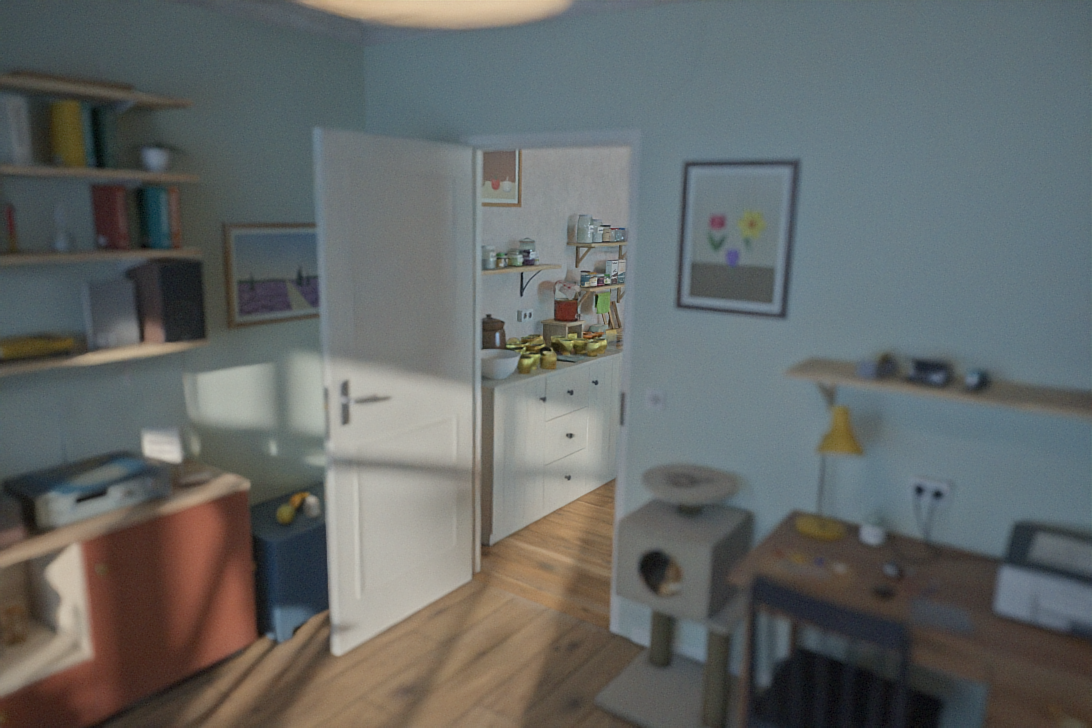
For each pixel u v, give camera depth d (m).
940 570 2.299
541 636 3.270
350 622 3.120
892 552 2.414
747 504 2.872
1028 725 1.872
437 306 3.295
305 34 3.377
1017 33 2.186
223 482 2.905
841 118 2.485
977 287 2.336
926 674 2.593
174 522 2.703
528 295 4.987
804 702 2.139
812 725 2.044
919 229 2.403
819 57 2.496
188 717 2.709
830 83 2.488
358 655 3.102
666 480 2.747
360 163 2.853
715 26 2.674
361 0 1.252
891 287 2.475
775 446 2.776
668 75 2.799
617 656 3.137
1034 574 1.982
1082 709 1.801
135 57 2.809
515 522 4.247
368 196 2.904
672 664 3.030
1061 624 1.960
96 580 2.507
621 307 6.015
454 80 3.364
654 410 3.039
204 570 2.825
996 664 1.892
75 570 2.486
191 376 3.150
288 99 3.350
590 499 4.819
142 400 2.997
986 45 2.232
